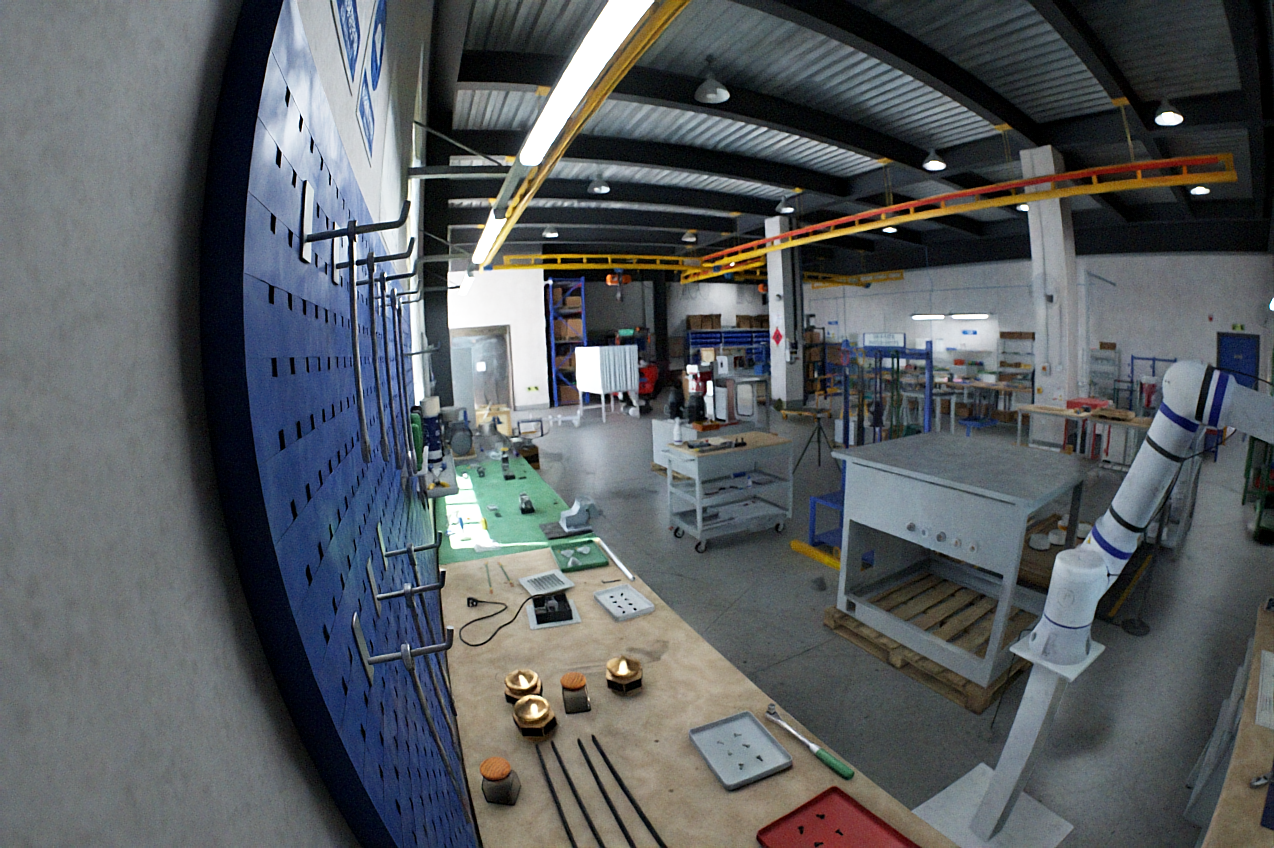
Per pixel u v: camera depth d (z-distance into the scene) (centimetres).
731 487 440.4
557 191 966.7
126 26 5.8
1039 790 130.5
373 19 48.6
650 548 432.3
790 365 1240.6
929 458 248.2
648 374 1493.2
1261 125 255.5
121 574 8.5
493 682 122.0
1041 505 185.4
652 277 1882.2
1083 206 919.2
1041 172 576.6
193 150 12.9
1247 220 552.9
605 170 952.0
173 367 13.3
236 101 14.5
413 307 337.7
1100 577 97.1
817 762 90.1
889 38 415.0
